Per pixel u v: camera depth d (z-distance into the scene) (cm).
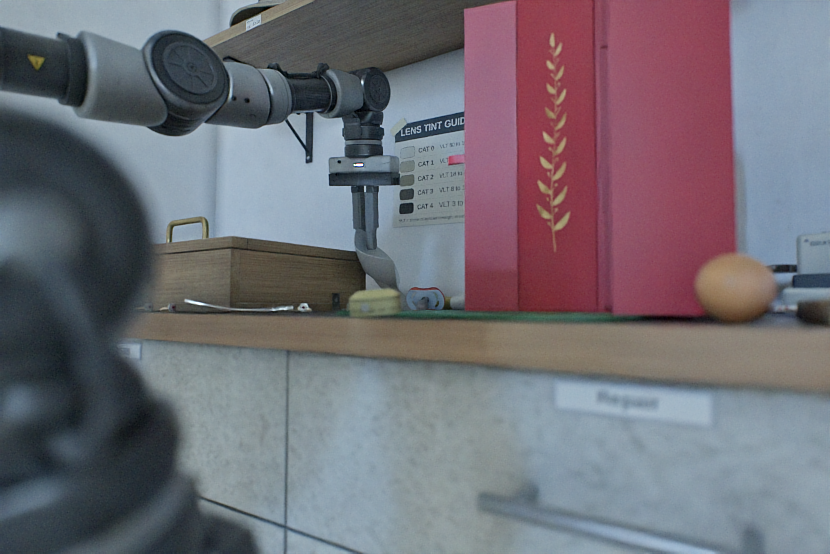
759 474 28.6
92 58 51.6
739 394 29.3
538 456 35.7
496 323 35.7
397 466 42.3
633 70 40.8
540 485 35.5
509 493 36.8
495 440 37.5
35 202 11.2
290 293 74.8
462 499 38.8
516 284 57.1
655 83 40.3
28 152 11.9
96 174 13.3
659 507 31.3
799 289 50.0
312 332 45.5
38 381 12.2
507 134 58.2
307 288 77.6
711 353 28.4
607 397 33.1
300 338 46.3
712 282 32.8
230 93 63.0
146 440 14.1
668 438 31.2
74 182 12.7
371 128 82.8
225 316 52.5
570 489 34.4
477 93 59.5
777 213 70.3
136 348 65.2
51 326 12.1
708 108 39.2
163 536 14.5
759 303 31.9
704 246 38.8
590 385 33.7
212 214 140.0
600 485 33.3
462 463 39.0
